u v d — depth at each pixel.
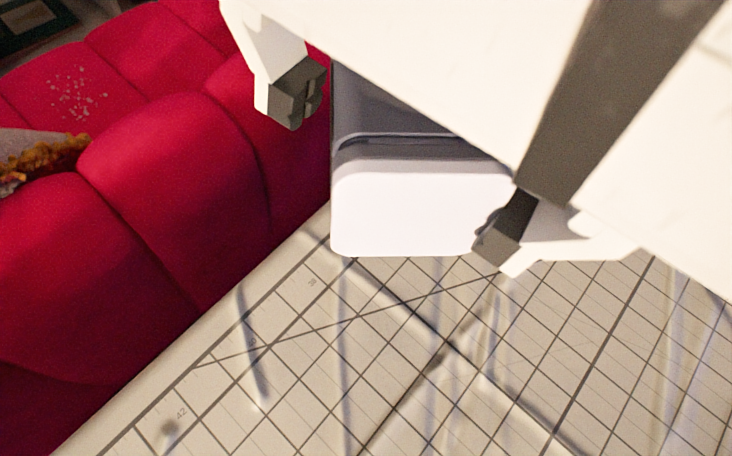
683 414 0.274
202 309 1.091
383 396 0.266
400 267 0.307
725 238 0.078
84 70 1.087
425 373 0.274
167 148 0.672
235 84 0.758
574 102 0.071
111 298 0.685
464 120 0.092
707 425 0.271
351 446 0.251
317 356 0.274
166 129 0.683
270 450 0.248
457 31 0.080
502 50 0.078
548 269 0.315
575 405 0.271
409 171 0.113
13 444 0.729
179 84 1.092
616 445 0.262
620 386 0.279
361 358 0.275
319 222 0.320
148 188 0.656
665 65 0.059
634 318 0.302
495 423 0.263
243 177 0.759
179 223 0.698
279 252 0.307
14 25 1.546
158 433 0.248
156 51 1.140
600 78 0.066
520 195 0.131
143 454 0.242
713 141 0.069
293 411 0.258
